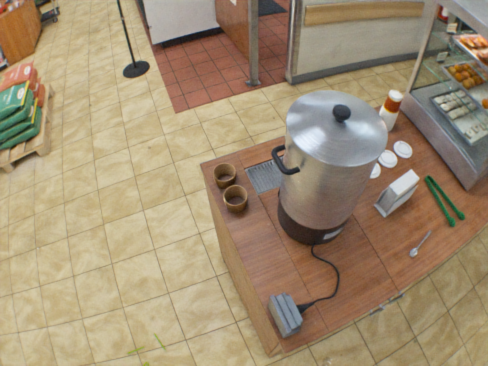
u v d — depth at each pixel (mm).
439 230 982
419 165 1150
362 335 1577
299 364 1507
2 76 2289
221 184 1086
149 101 2732
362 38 2640
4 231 1977
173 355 1546
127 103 2735
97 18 3973
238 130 2491
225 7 2728
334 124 673
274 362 1521
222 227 1170
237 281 1432
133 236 1984
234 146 2397
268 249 978
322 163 646
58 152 2430
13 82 2204
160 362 1518
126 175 2268
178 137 2466
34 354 1445
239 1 2355
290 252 970
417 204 1048
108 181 2240
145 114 2636
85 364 1465
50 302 1685
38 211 2091
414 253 938
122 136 2497
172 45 3265
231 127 2511
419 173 1127
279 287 906
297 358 1529
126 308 1703
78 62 3250
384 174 1129
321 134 660
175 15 2956
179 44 3282
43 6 4938
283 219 954
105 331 1608
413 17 2612
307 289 898
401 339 1531
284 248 978
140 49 3278
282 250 974
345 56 2756
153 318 1674
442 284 1702
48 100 2837
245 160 1179
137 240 1968
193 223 2037
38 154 2430
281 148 735
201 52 3160
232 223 1033
